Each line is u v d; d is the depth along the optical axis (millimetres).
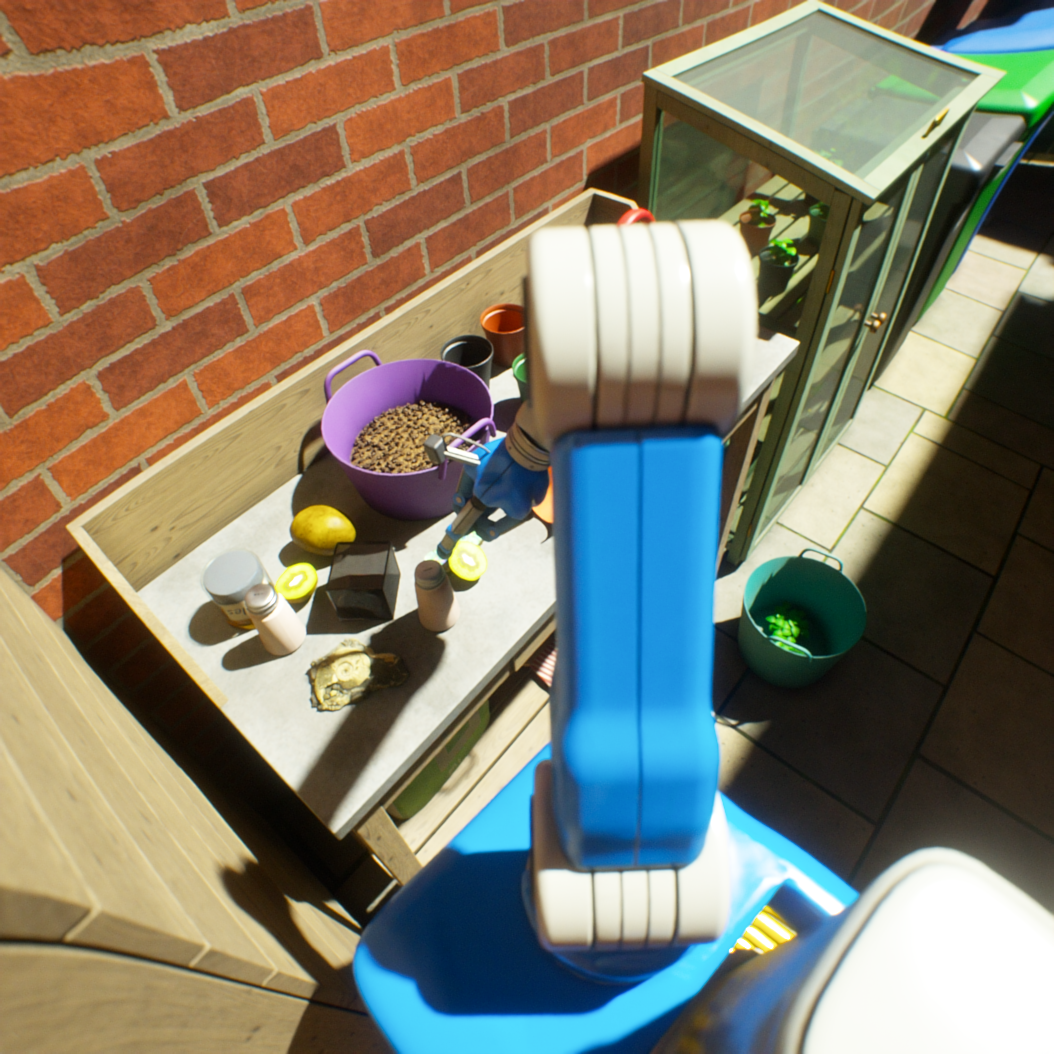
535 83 1145
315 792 789
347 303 1072
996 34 2413
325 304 1041
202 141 775
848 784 1605
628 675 324
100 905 291
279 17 766
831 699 1748
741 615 1758
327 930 904
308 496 1092
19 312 709
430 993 464
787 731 1701
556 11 1092
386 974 475
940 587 1945
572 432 294
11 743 355
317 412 1091
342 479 1113
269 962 473
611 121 1357
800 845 1524
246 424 996
